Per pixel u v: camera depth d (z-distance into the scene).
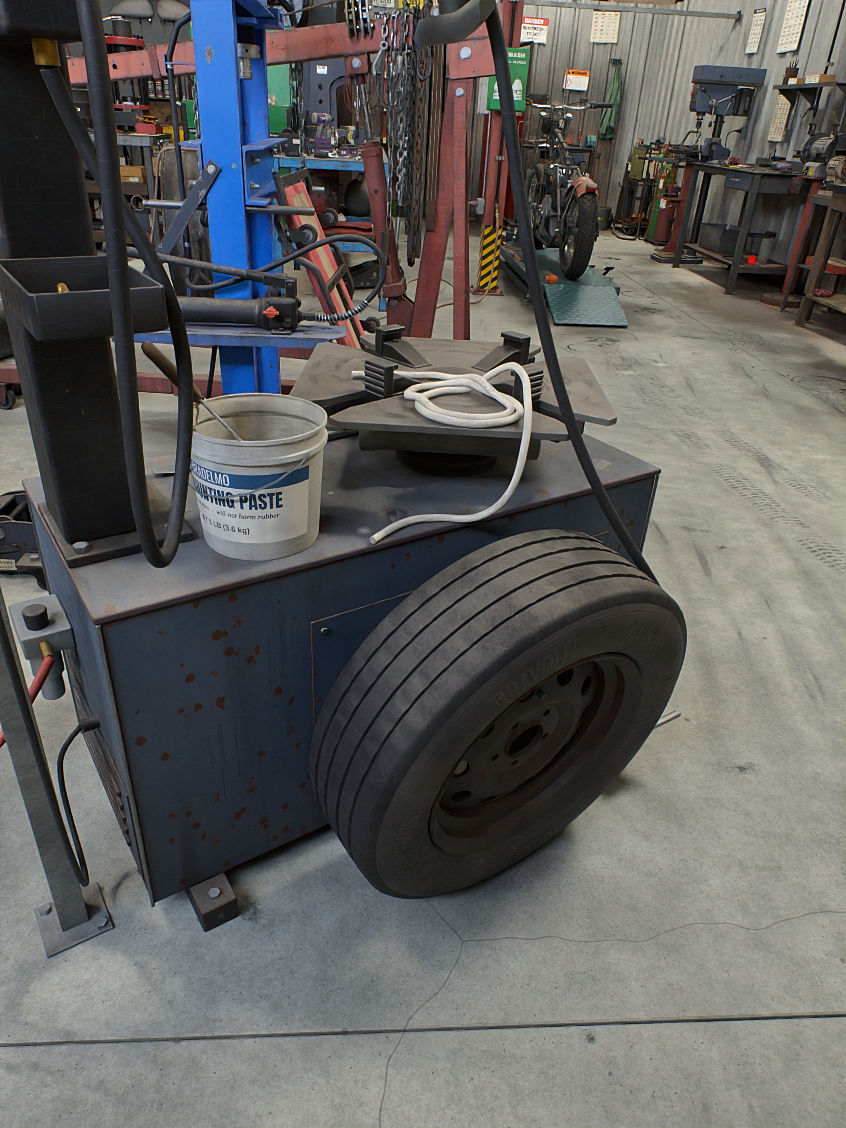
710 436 3.416
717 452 3.250
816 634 2.099
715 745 1.699
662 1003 1.193
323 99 6.803
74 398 0.983
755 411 3.756
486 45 2.745
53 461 1.005
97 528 1.077
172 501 0.906
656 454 3.195
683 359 4.536
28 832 1.408
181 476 0.906
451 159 2.943
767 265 6.403
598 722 1.335
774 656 2.000
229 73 1.935
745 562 2.430
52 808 0.963
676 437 3.383
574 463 1.460
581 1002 1.188
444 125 2.889
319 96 6.790
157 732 1.087
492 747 1.152
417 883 1.173
